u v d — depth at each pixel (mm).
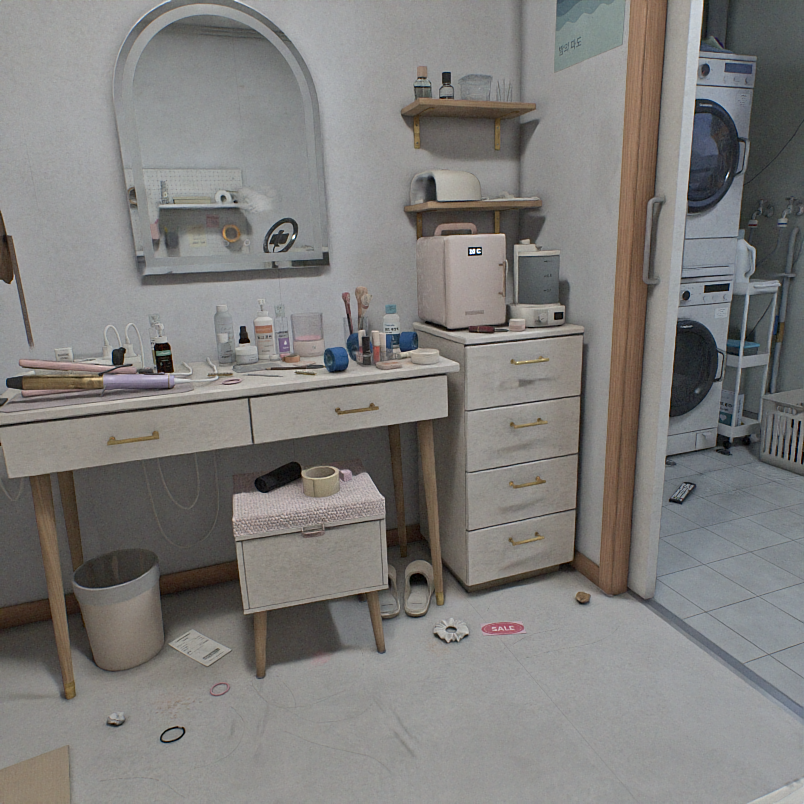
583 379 1823
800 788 327
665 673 1494
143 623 1578
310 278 1853
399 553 2118
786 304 2964
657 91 1472
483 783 1211
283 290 1833
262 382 1450
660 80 1467
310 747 1314
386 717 1389
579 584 1888
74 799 1211
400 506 2024
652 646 1593
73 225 1605
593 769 1233
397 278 1949
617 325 1635
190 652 1638
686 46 1396
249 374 1533
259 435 1458
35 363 1369
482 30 1857
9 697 1498
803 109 2790
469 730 1343
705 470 2745
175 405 1380
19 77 1492
